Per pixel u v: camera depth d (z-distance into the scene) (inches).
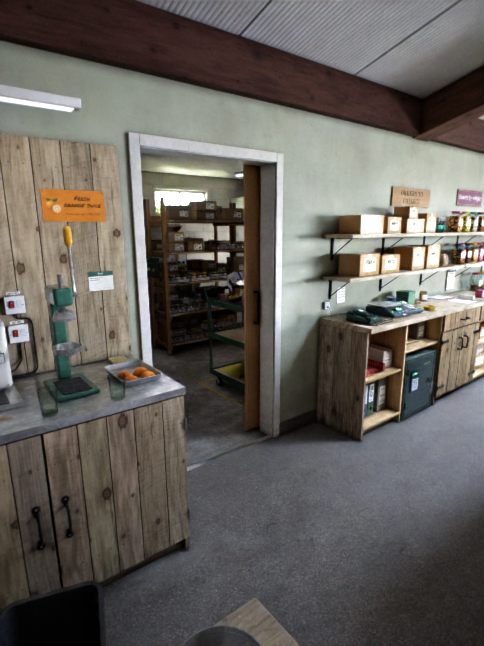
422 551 80.88
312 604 69.64
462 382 157.92
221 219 220.88
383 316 130.67
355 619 66.84
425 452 116.86
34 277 77.09
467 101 127.06
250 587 73.10
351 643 62.93
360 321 121.14
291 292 120.16
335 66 110.37
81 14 72.40
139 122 84.70
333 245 127.18
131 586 73.49
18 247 74.59
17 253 74.66
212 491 100.28
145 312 92.42
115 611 68.63
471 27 102.59
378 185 135.92
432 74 122.72
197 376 179.71
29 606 48.61
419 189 150.07
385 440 123.76
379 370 129.00
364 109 121.28
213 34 88.20
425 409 144.75
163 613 68.22
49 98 63.93
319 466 110.49
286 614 67.86
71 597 50.29
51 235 77.57
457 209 170.44
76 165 78.05
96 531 67.76
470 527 87.24
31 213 74.89
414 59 113.06
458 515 90.96
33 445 59.18
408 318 127.40
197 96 91.45
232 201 348.80
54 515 62.91
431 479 104.21
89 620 51.67
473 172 173.18
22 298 75.98
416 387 137.29
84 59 76.22
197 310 218.28
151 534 74.67
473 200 176.47
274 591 72.24
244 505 95.06
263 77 97.87
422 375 139.64
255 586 73.30
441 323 140.85
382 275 126.90
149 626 65.97
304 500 96.62
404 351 129.31
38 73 72.39
